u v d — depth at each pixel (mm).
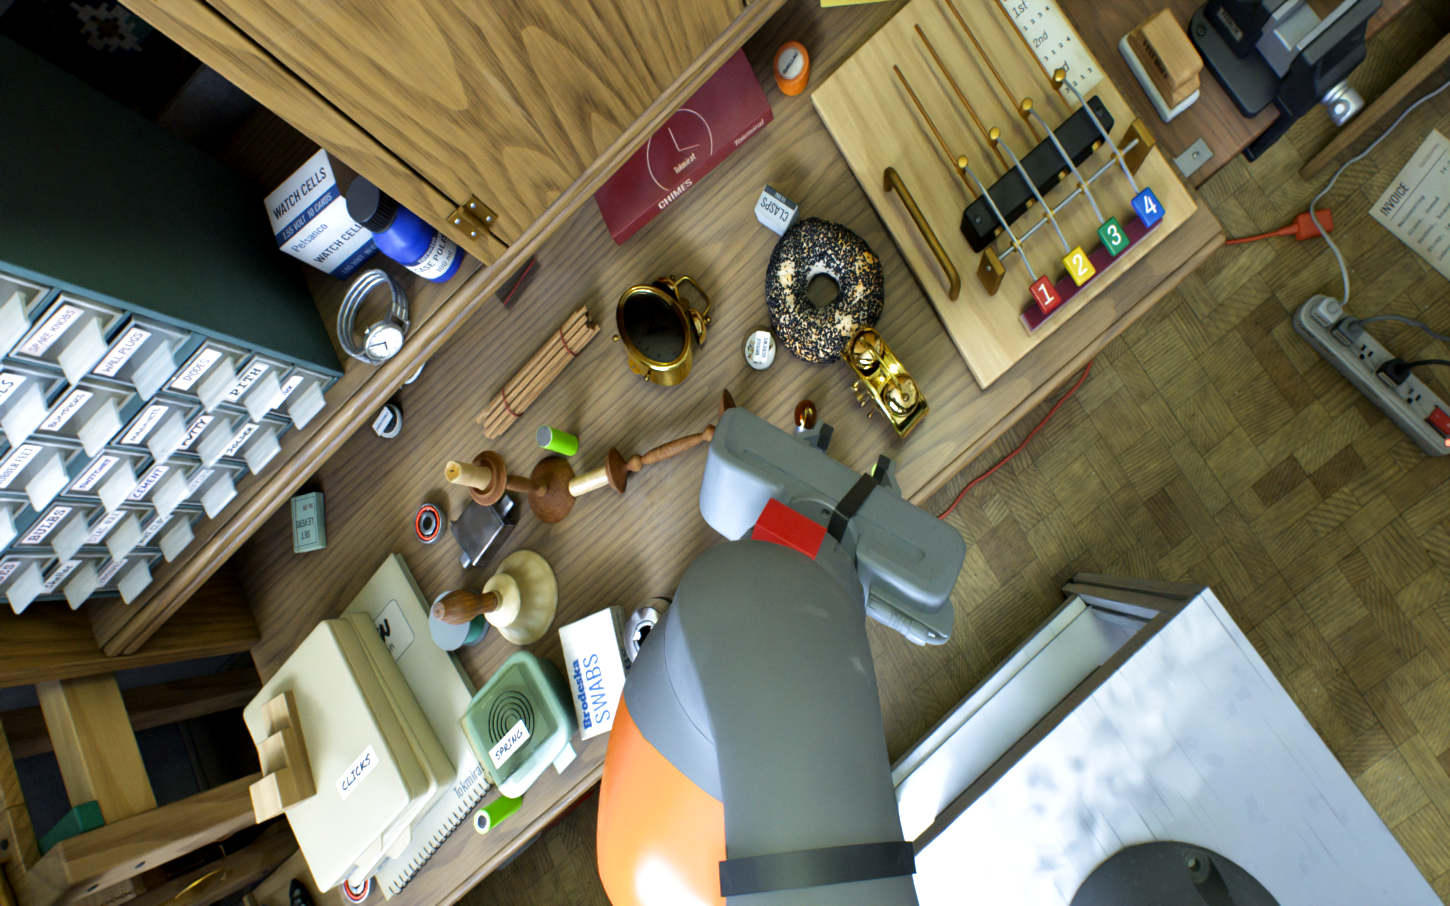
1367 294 1216
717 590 345
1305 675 1193
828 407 736
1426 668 1155
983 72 706
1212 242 664
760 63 783
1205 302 1273
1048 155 650
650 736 345
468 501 825
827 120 740
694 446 766
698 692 319
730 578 350
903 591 493
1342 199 1236
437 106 472
